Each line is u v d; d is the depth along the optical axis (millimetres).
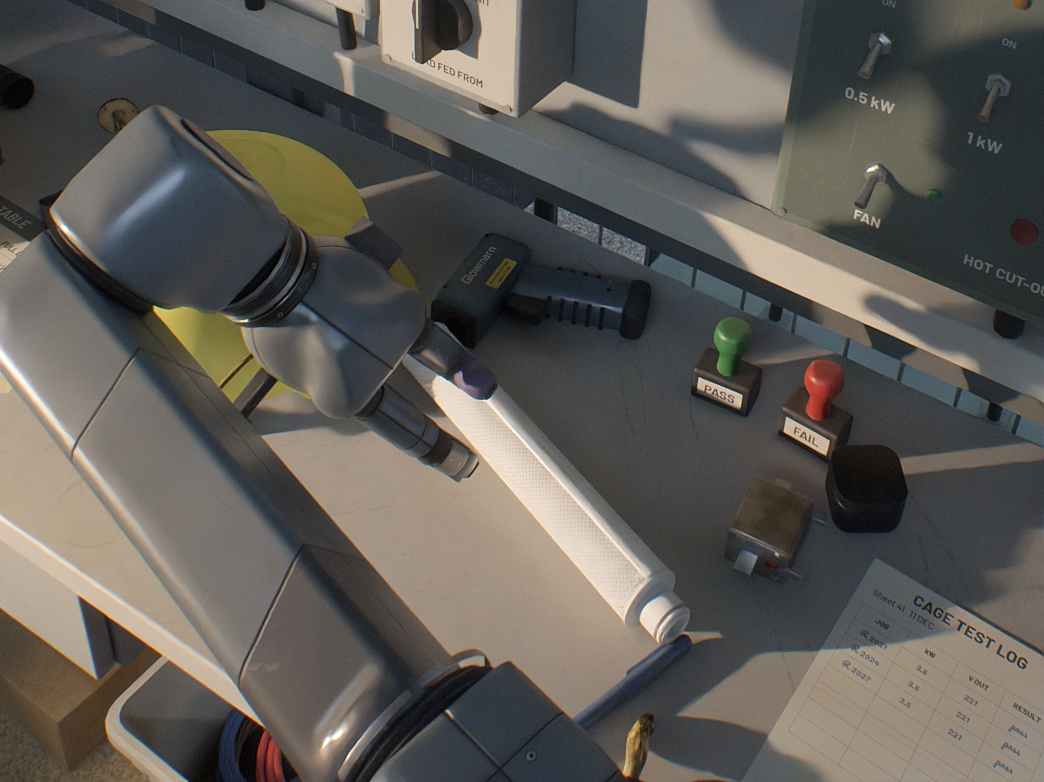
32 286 598
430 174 1173
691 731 750
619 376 983
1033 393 906
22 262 607
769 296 1037
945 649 810
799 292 977
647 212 1023
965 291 830
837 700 774
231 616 502
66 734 1299
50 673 1323
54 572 819
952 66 766
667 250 1074
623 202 1031
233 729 1272
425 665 497
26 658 1334
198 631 507
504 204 1147
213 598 507
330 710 475
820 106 826
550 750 457
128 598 788
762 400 976
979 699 783
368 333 688
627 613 785
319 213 910
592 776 452
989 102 742
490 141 1080
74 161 1142
